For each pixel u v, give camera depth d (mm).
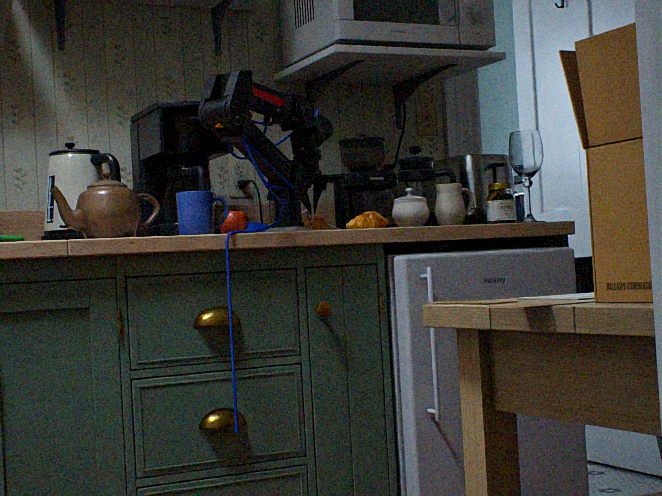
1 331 2106
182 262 2260
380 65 2837
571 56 1159
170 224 2477
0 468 2086
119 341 2198
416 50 2729
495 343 1285
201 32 2909
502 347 1272
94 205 2264
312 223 2514
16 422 2110
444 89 3210
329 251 2407
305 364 2369
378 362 2447
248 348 2314
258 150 2307
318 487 2370
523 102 4584
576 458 2590
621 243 1082
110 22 2804
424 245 2994
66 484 2146
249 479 2300
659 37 703
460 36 2794
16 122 2690
